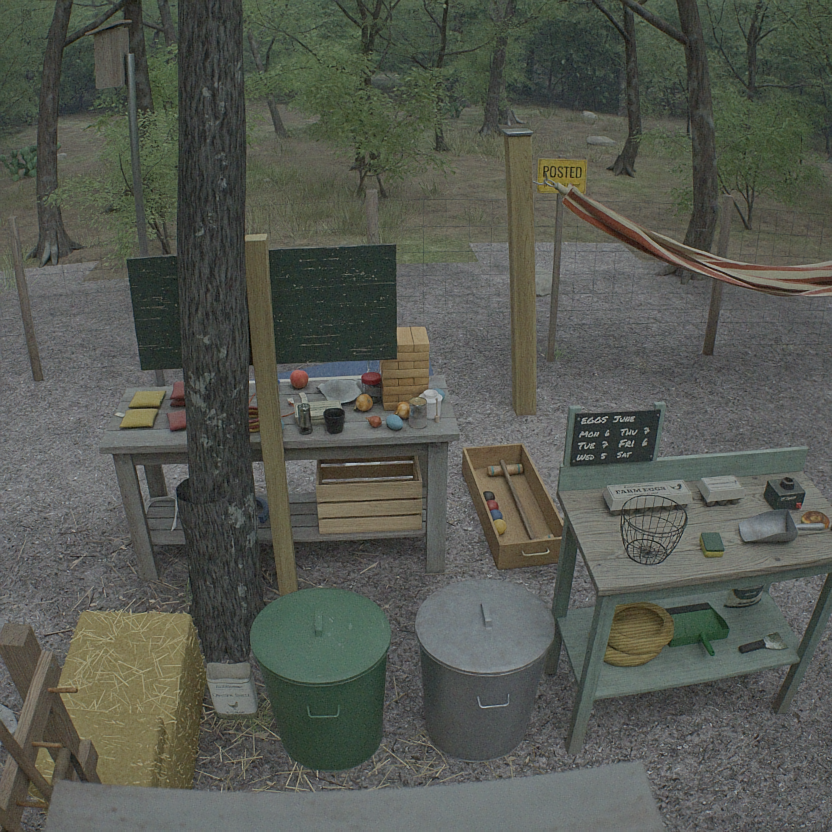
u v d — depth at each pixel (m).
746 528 2.425
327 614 2.548
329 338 2.998
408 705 2.893
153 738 2.161
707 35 21.144
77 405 5.111
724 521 2.489
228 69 2.182
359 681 2.377
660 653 2.671
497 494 4.171
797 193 11.327
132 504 3.326
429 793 0.646
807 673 2.886
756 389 5.295
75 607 3.316
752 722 2.689
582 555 2.388
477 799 0.639
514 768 2.599
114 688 2.456
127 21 4.237
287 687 2.361
